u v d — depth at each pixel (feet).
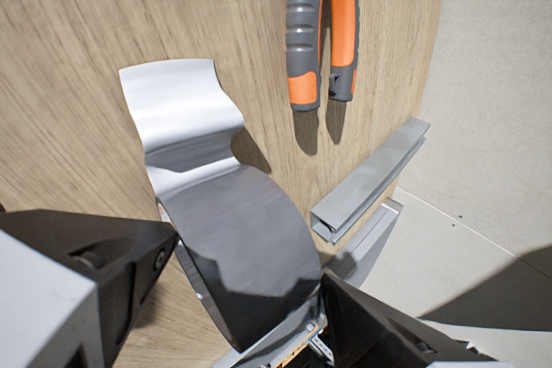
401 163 1.080
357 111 0.734
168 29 0.269
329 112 0.628
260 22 0.352
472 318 1.823
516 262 1.184
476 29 0.767
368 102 0.756
